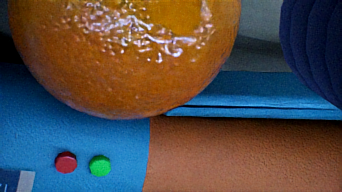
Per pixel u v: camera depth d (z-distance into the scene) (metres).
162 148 0.318
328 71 0.063
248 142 0.331
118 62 0.264
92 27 0.261
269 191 0.333
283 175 0.333
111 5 0.259
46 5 0.265
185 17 0.265
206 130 0.327
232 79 0.330
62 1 0.262
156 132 0.319
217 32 0.274
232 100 0.320
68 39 0.264
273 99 0.324
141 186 0.317
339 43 0.058
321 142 0.342
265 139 0.334
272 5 0.353
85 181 0.307
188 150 0.322
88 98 0.277
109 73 0.267
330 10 0.063
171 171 0.320
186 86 0.276
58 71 0.272
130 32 0.261
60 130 0.304
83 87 0.272
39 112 0.303
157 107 0.281
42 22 0.267
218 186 0.327
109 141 0.308
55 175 0.304
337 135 0.346
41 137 0.301
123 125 0.311
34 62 0.278
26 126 0.300
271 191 0.333
